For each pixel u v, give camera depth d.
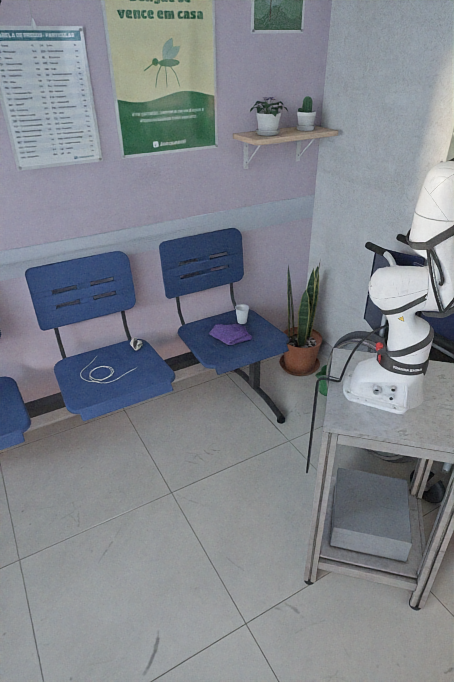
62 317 2.014
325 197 2.431
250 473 2.057
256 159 2.229
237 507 1.909
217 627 1.523
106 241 2.041
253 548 1.756
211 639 1.494
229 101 2.033
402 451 1.226
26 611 1.573
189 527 1.833
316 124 2.302
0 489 1.997
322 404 2.440
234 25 1.898
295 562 1.708
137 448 2.188
